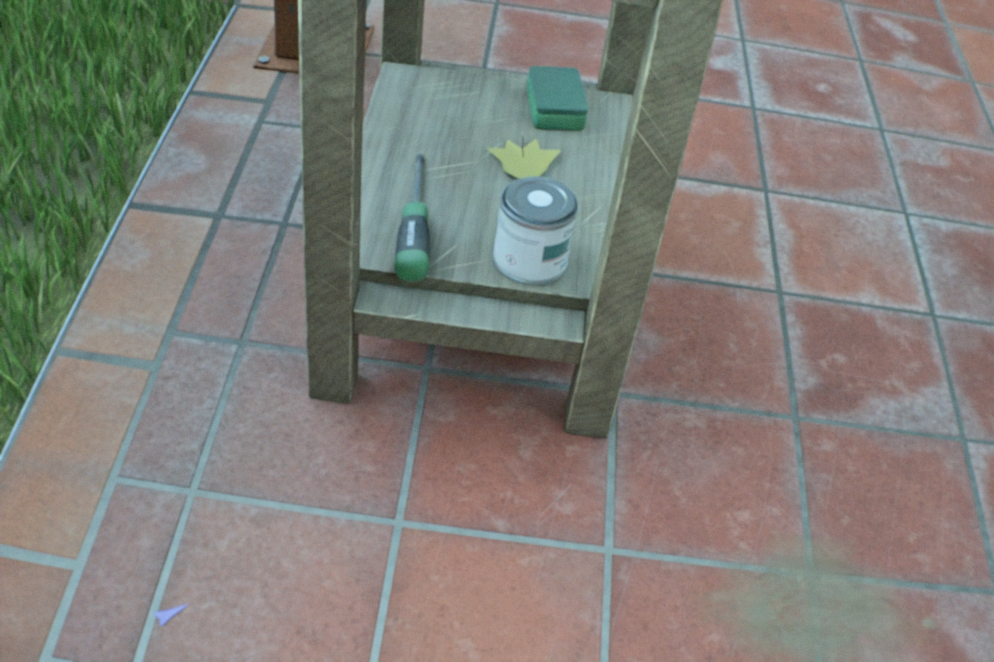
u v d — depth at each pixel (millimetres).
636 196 908
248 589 972
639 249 948
